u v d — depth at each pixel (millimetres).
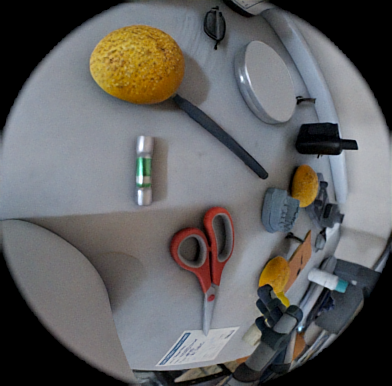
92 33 83
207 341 223
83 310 62
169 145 142
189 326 192
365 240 547
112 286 131
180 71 108
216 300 210
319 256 477
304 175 241
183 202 158
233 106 172
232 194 190
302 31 185
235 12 151
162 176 143
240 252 216
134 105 120
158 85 100
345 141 179
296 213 225
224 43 152
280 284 236
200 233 160
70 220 108
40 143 87
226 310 228
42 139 87
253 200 212
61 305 50
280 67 185
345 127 305
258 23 177
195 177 161
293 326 82
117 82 89
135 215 136
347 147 179
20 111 70
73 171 105
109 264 128
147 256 147
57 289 57
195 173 160
